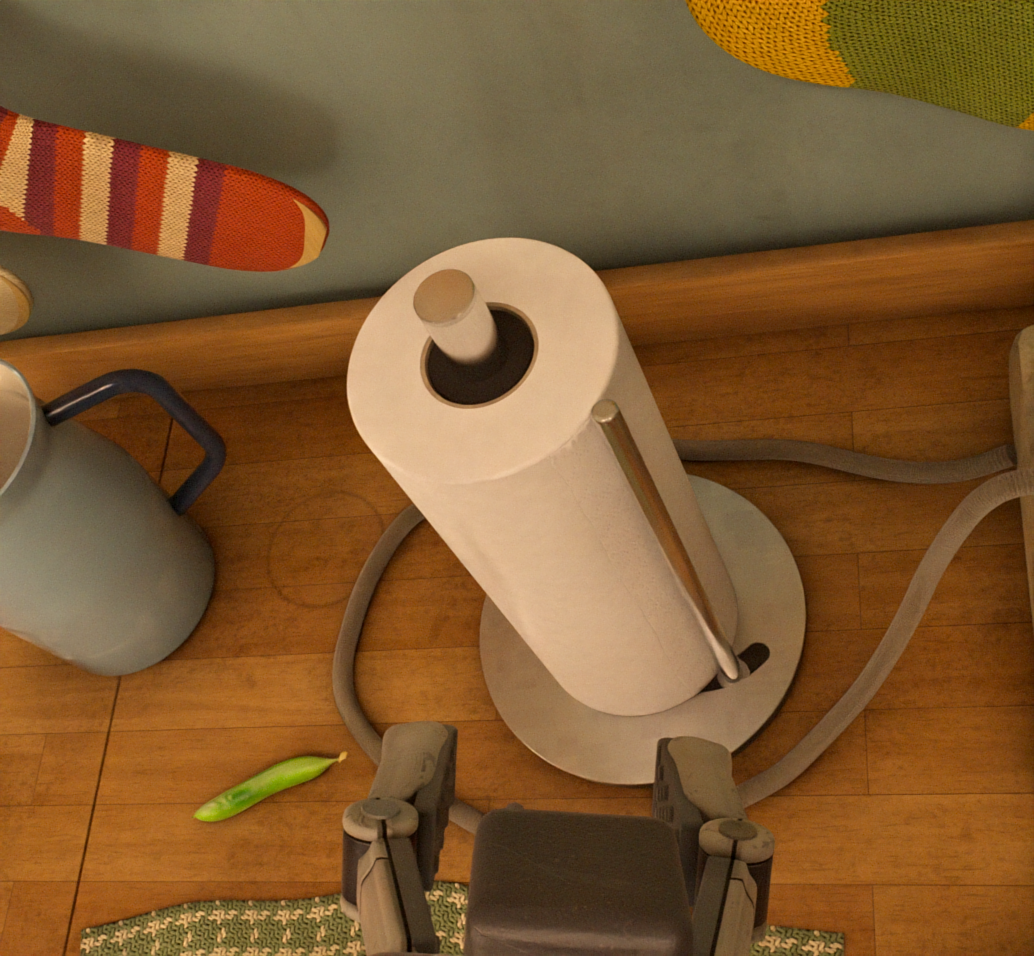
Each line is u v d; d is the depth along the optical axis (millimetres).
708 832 229
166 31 667
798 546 752
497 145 723
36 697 846
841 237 772
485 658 753
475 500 509
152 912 761
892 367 783
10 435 791
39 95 712
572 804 723
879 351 790
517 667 745
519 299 526
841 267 756
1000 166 713
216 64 684
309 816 761
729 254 792
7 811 816
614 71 671
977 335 778
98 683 838
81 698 836
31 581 726
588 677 670
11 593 729
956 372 771
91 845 791
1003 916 644
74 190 662
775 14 540
